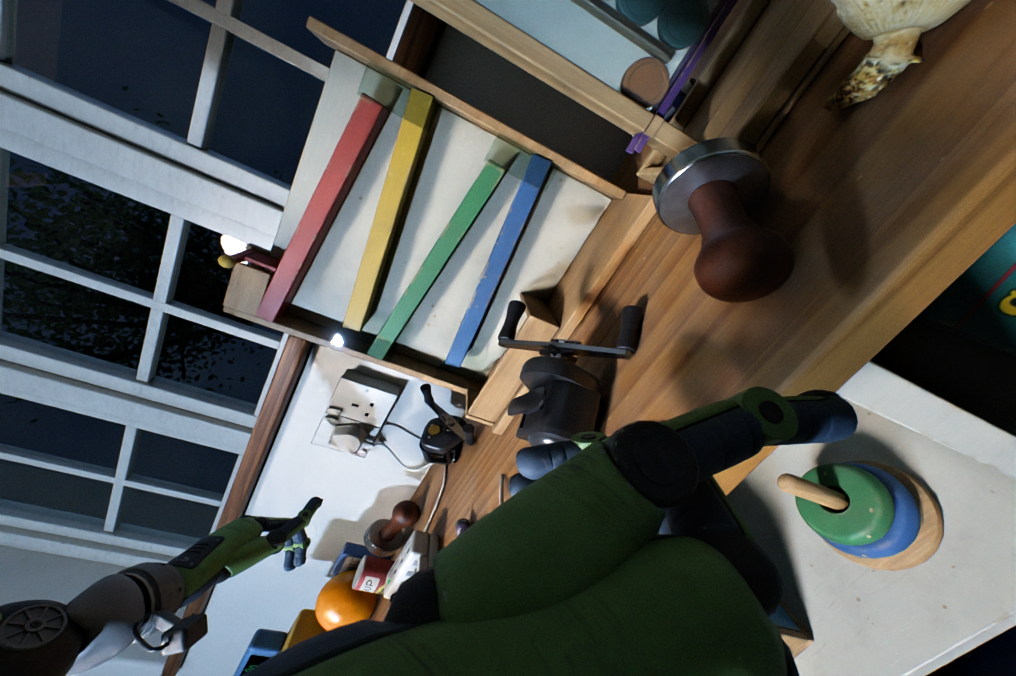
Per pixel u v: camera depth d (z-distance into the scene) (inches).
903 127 6.57
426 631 2.37
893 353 17.45
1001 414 13.71
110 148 24.34
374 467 27.18
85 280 28.72
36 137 23.77
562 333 14.98
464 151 14.97
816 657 15.23
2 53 22.87
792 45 10.08
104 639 11.75
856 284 6.11
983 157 5.33
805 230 7.43
